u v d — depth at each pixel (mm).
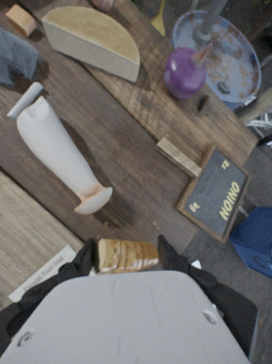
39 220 139
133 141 181
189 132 208
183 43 342
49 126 119
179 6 1386
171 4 1462
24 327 50
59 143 118
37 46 169
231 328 59
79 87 174
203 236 1088
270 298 1152
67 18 154
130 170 173
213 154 202
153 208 172
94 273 142
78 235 147
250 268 1123
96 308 55
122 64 174
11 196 136
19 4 172
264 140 1345
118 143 175
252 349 55
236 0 1829
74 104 169
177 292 63
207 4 1632
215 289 82
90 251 123
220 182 198
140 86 199
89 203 112
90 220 151
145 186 175
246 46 401
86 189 121
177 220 178
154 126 194
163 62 219
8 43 136
